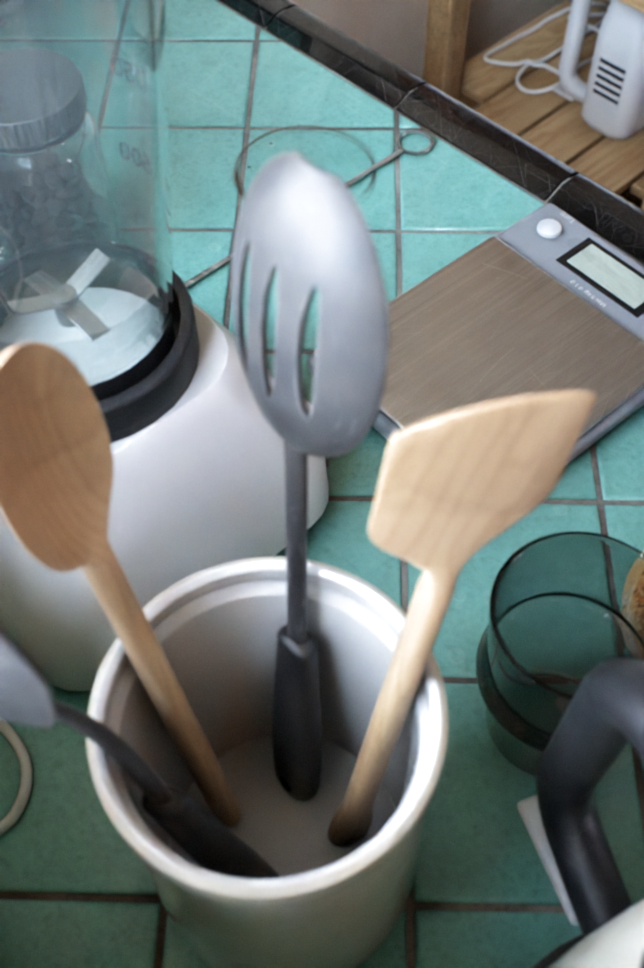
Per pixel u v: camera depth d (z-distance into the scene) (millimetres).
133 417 476
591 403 287
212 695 477
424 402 637
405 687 379
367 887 385
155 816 399
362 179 786
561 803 428
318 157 801
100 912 498
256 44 885
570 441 297
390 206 769
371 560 603
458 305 681
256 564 414
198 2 918
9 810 526
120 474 481
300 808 514
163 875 357
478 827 518
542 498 317
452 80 1503
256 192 300
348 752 529
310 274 291
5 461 295
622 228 746
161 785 390
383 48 1495
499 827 517
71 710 337
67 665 524
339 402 313
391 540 305
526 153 790
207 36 890
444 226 756
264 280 303
